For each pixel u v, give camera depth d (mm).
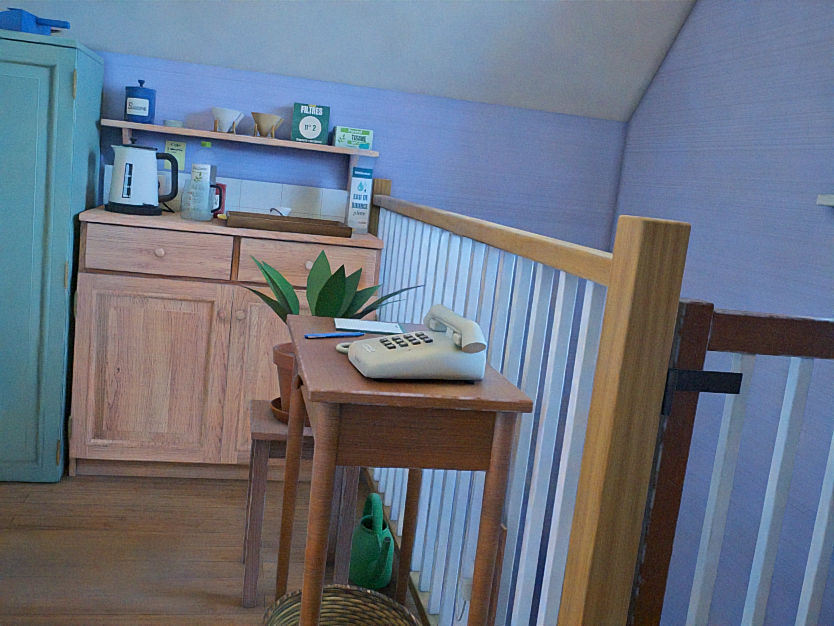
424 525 2138
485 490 1367
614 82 3157
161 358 2675
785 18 2395
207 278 2681
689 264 2799
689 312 1079
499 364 1649
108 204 2710
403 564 1956
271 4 2790
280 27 2865
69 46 2405
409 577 2135
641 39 3001
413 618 1799
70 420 2644
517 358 1541
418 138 3172
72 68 2425
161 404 2702
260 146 3062
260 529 2007
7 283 2496
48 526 2341
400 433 1317
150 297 2638
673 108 2983
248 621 1974
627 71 3117
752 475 2385
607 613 1116
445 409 1325
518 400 1320
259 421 2035
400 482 2442
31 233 2484
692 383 1095
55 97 2427
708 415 2623
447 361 1350
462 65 3047
